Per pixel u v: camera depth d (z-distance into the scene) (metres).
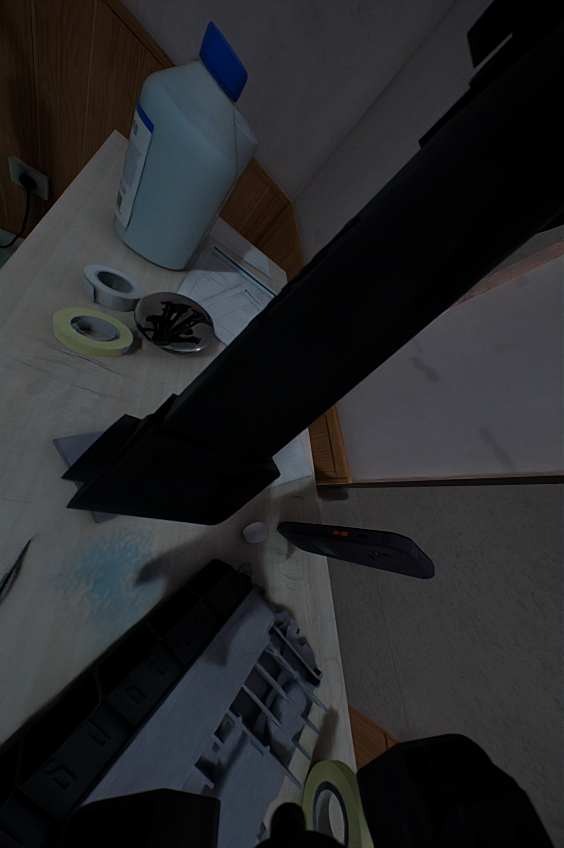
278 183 0.826
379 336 0.083
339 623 0.327
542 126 0.061
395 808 0.076
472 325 0.327
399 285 0.074
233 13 0.523
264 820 0.167
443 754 0.074
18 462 0.152
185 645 0.144
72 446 0.167
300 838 0.052
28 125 0.660
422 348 0.370
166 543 0.191
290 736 0.177
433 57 0.527
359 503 0.354
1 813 0.088
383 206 0.063
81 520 0.162
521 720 0.198
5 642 0.123
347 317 0.075
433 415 0.333
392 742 0.265
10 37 0.532
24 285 0.192
